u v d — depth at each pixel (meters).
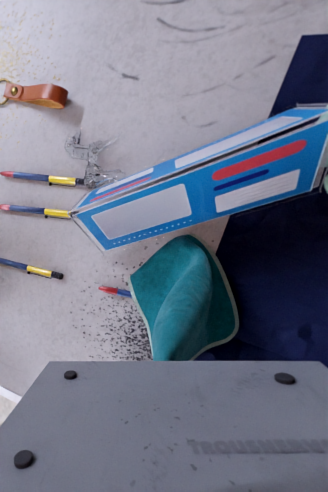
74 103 0.363
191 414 0.099
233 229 0.297
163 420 0.098
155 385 0.119
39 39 0.378
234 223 0.296
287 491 0.069
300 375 0.111
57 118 0.375
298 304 0.278
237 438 0.086
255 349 0.296
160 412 0.102
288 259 0.279
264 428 0.088
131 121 0.335
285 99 0.272
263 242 0.287
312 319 0.275
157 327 0.222
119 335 0.360
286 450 0.079
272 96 0.277
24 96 0.383
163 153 0.322
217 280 0.305
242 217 0.293
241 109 0.288
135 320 0.350
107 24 0.339
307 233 0.272
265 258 0.287
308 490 0.068
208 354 0.316
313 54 0.262
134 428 0.097
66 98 0.354
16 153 0.406
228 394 0.106
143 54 0.324
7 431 0.105
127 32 0.330
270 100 0.278
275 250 0.283
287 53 0.271
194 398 0.107
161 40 0.315
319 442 0.081
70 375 0.135
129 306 0.352
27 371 0.425
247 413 0.095
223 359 0.310
